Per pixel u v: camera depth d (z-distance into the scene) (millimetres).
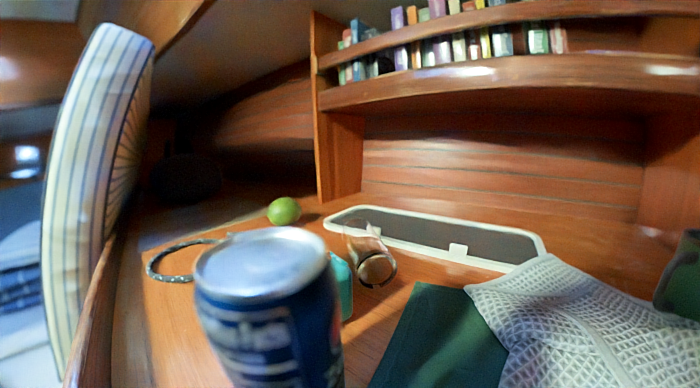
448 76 314
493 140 483
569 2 160
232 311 55
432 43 363
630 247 206
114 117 246
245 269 74
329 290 72
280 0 426
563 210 391
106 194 256
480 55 312
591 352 85
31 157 787
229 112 1179
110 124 243
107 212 265
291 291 62
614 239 243
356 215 484
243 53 710
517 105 384
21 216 739
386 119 655
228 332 54
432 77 332
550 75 210
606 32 256
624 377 56
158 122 1537
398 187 654
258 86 1015
